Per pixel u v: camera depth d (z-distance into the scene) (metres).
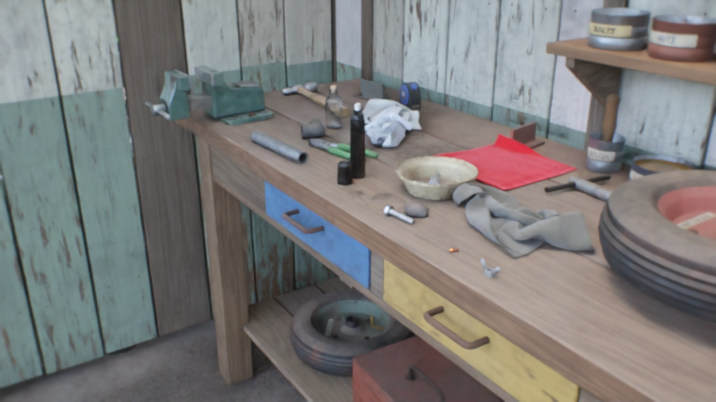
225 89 1.632
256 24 2.050
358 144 1.259
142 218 2.119
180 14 1.914
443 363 1.557
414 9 1.843
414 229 1.078
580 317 0.837
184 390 2.042
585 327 0.817
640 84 1.318
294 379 1.774
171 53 1.934
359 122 1.244
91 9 1.777
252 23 2.041
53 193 1.875
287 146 1.395
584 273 0.942
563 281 0.921
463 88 1.746
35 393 2.031
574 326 0.819
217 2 1.960
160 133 1.992
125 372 2.125
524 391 0.925
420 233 1.064
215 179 1.784
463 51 1.717
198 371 2.129
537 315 0.842
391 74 1.996
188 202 2.114
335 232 1.282
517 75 1.581
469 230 1.074
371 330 1.897
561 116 1.499
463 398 1.443
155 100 1.952
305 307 1.937
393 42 1.954
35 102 1.774
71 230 1.937
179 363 2.167
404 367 1.544
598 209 1.151
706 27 1.064
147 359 2.188
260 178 1.533
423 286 1.075
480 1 1.629
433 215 1.129
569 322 0.827
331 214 1.192
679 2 1.218
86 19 1.779
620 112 1.370
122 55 1.861
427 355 1.586
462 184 1.159
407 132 1.572
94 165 1.914
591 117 1.416
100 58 1.830
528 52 1.538
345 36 2.159
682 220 0.924
